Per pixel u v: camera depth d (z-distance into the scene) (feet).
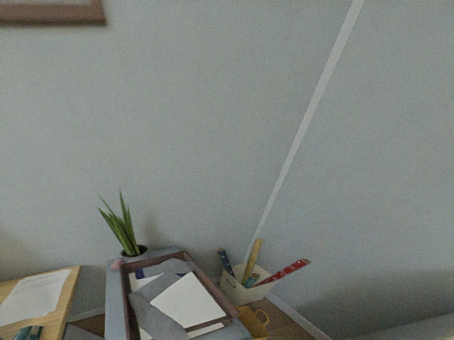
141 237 2.438
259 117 1.639
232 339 1.236
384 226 1.574
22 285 2.031
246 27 1.170
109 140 1.449
